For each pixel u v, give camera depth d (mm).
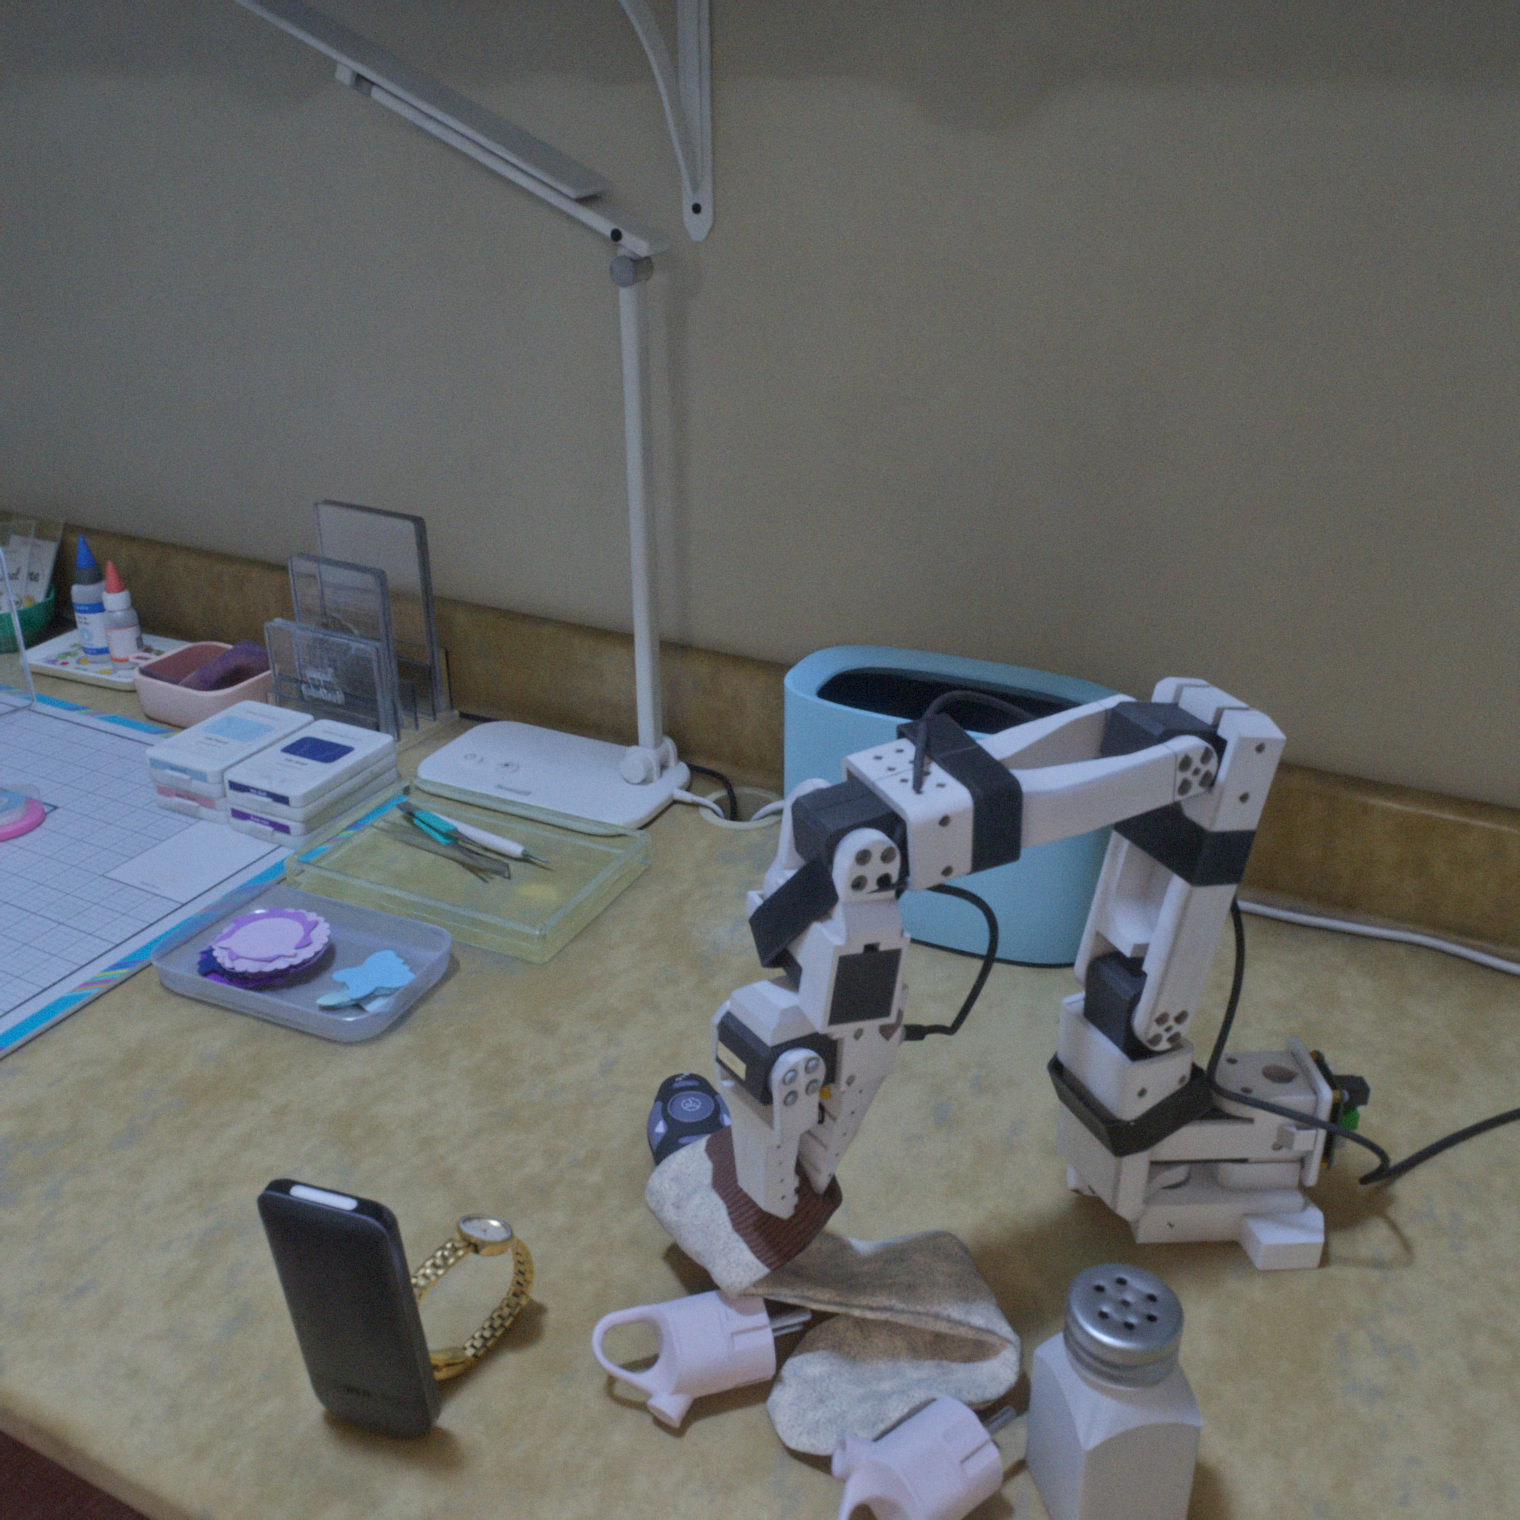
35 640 1349
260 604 1279
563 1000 853
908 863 540
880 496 985
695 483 1050
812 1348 618
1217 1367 617
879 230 918
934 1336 623
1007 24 838
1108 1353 510
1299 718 908
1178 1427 521
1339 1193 707
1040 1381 550
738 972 876
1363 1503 560
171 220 1190
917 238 908
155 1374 620
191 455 1280
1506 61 735
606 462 1079
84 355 1297
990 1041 814
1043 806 541
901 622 1014
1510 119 743
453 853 980
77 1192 717
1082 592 944
